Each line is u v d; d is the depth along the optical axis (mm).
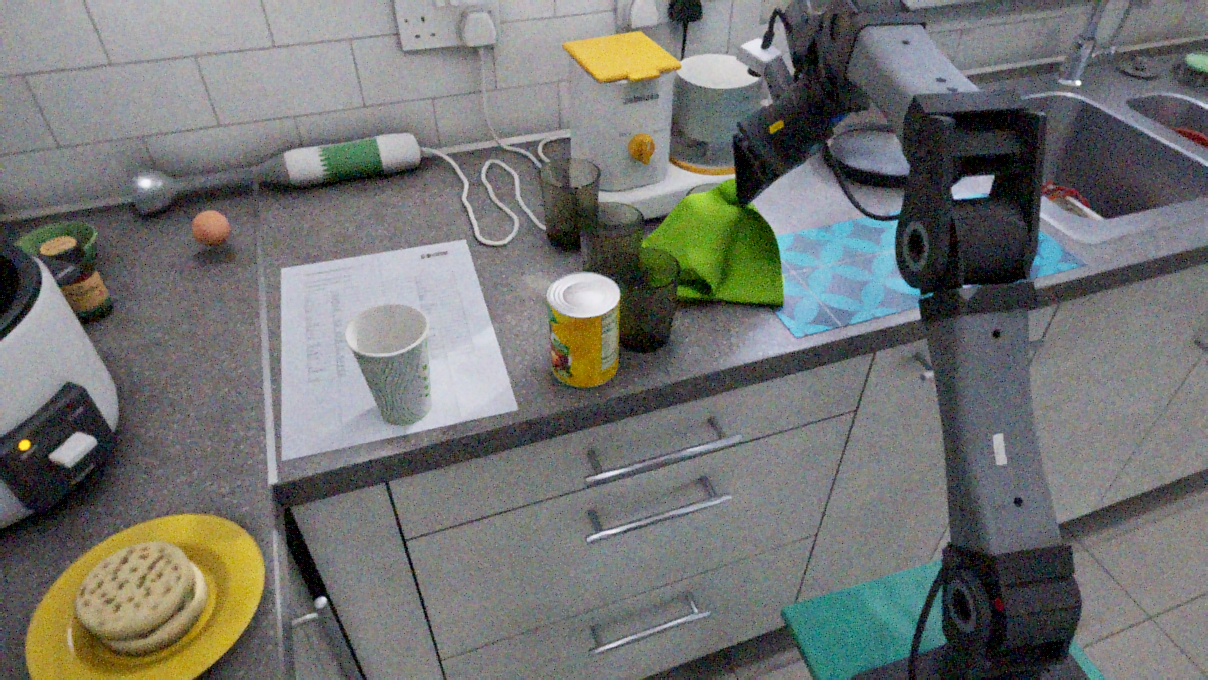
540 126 1275
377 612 969
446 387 846
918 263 572
